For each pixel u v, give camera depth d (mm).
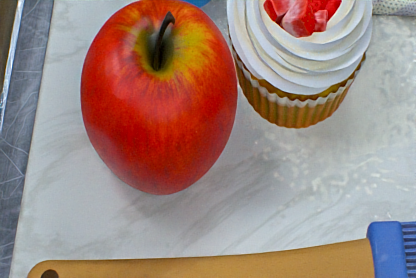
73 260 509
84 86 501
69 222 525
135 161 495
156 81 489
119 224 525
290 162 541
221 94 495
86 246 520
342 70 520
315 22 513
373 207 533
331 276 507
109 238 522
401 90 558
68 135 544
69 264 506
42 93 553
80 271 505
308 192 535
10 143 570
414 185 538
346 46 517
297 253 511
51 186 532
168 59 495
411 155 545
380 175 540
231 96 503
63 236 522
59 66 560
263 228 526
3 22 585
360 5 523
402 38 573
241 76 540
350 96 556
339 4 522
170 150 490
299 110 530
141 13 501
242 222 527
